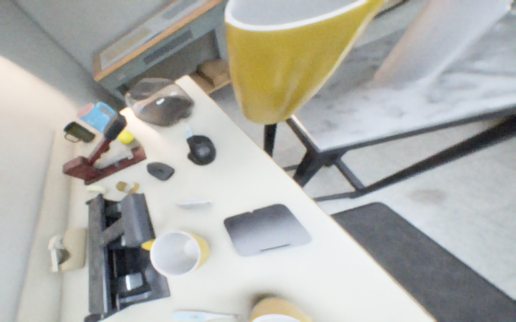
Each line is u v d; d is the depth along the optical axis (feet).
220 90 6.342
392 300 0.698
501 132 1.191
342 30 0.280
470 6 0.713
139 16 4.401
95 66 4.237
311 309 0.778
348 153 3.605
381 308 0.699
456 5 0.726
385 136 1.007
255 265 0.944
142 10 4.312
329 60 0.336
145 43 3.512
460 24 0.768
